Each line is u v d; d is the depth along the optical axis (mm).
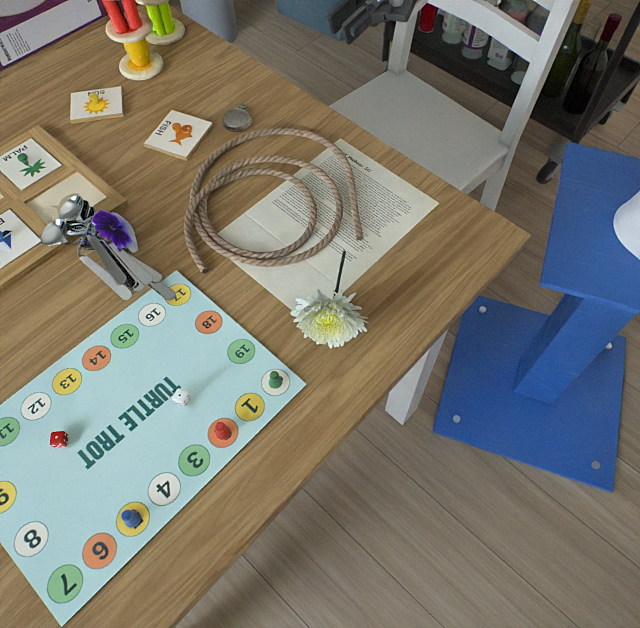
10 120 967
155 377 721
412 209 873
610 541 1329
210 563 614
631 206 932
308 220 860
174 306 776
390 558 1307
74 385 715
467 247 836
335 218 852
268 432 688
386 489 1385
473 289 797
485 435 1444
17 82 1018
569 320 1164
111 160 920
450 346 1588
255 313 774
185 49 1069
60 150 916
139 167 913
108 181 897
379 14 736
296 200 880
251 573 1289
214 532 630
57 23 1961
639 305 887
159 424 690
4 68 1917
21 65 1951
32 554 614
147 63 1030
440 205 877
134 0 947
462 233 849
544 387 1426
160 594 598
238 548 622
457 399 1493
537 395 1472
